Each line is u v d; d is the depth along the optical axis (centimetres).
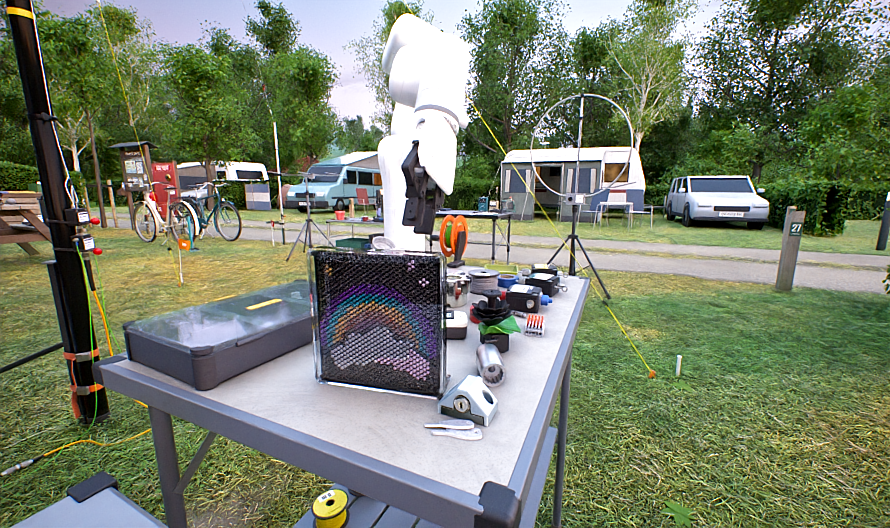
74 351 138.9
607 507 109.7
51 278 135.1
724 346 223.1
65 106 797.4
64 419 148.3
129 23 3381.2
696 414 155.9
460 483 26.6
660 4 1712.3
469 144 2127.1
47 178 127.1
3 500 107.1
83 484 34.5
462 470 27.9
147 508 108.9
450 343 51.2
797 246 342.0
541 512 107.2
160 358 41.5
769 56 2375.7
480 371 39.9
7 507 107.6
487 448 30.3
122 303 294.6
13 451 130.3
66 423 148.0
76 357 137.4
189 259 488.2
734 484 116.9
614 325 259.4
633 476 122.7
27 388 173.7
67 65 779.5
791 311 291.8
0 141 2303.4
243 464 124.9
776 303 313.3
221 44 2407.8
